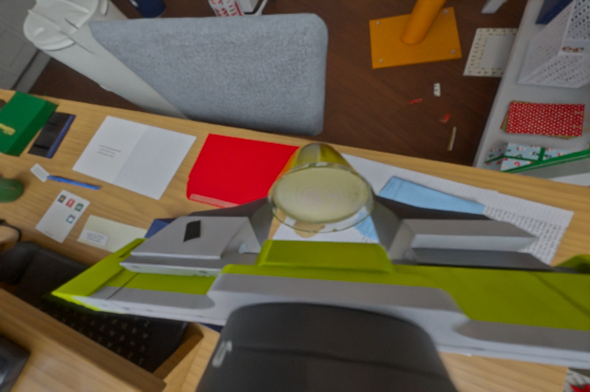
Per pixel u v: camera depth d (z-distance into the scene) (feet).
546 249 0.674
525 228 0.697
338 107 3.563
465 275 0.176
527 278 0.168
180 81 1.088
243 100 1.148
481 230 0.196
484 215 0.233
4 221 1.201
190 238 0.220
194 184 0.997
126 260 0.198
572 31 2.190
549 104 2.137
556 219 0.686
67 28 1.559
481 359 0.647
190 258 0.193
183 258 0.194
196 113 1.476
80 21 1.580
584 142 2.055
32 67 5.364
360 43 3.757
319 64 0.829
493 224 0.204
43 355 0.613
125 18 1.847
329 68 3.771
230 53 0.844
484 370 0.640
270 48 0.781
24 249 1.037
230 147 0.989
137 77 2.114
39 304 0.957
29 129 1.276
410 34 3.346
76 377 0.577
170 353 0.796
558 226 0.681
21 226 1.165
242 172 0.946
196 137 1.058
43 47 1.700
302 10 4.201
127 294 0.184
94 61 1.826
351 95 3.564
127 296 0.181
